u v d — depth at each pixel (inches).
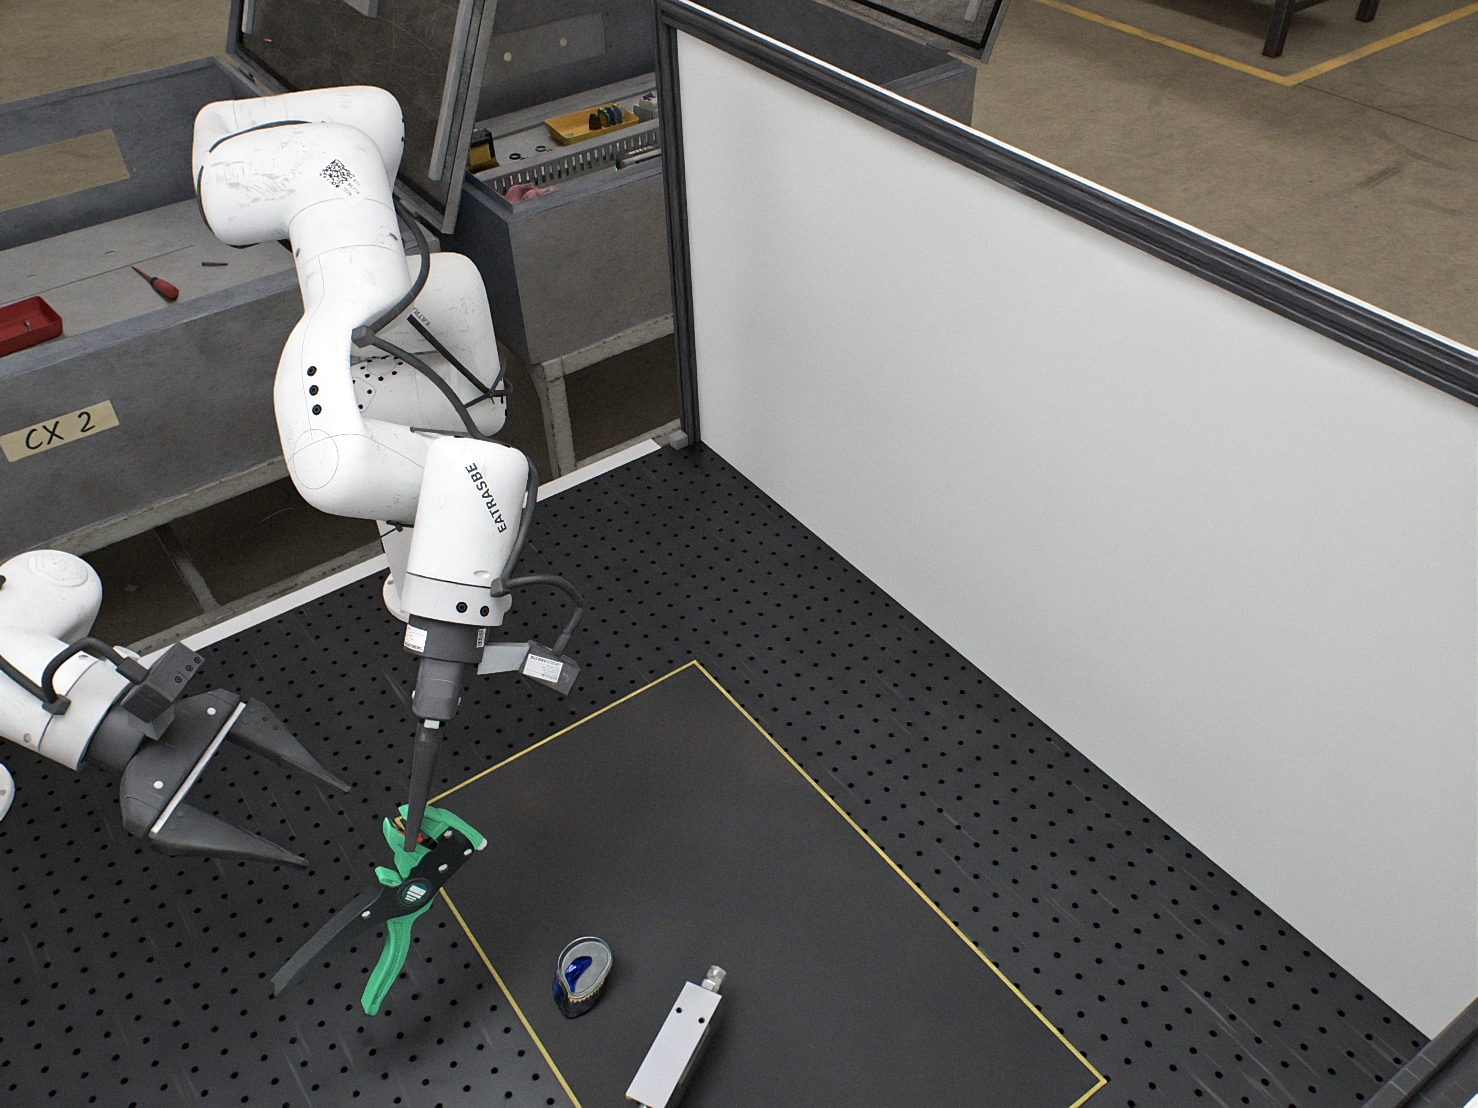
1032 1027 42.22
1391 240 140.90
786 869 47.14
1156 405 40.03
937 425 49.92
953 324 46.59
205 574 104.54
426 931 45.73
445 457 35.61
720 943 44.89
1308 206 147.65
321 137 39.02
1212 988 43.20
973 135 41.62
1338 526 36.26
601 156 114.68
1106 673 47.57
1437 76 174.89
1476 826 36.65
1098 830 48.16
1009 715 52.61
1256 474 37.90
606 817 49.18
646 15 131.05
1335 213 146.12
